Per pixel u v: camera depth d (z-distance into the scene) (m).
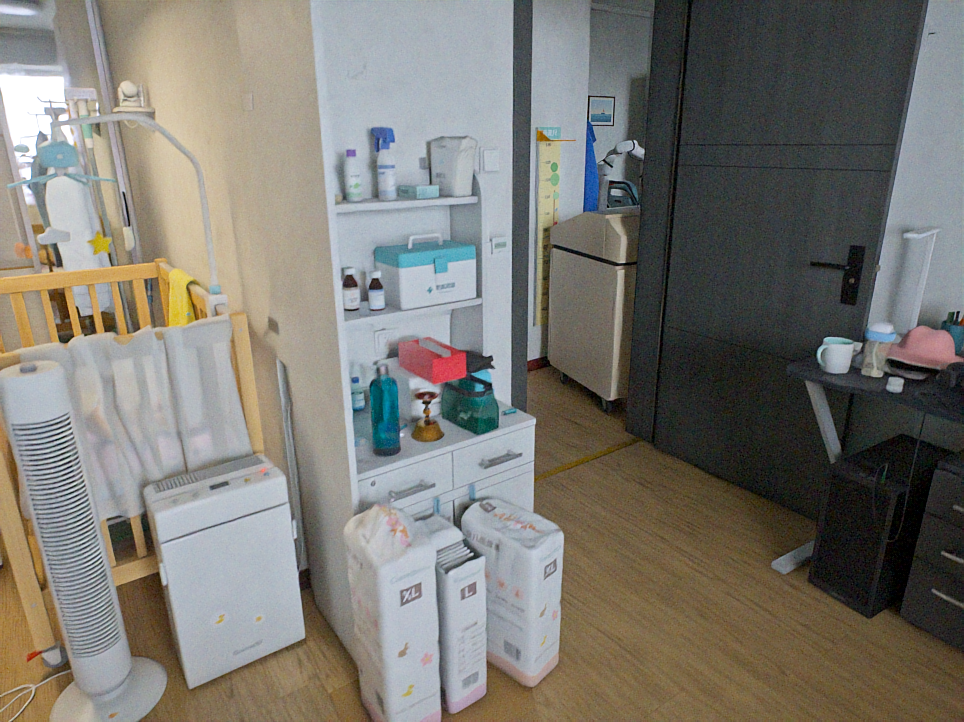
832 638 1.923
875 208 2.105
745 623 1.985
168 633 1.960
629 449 3.110
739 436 2.703
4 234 3.305
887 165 2.052
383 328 2.079
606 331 3.348
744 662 1.837
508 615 1.722
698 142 2.593
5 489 1.636
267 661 1.852
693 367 2.829
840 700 1.710
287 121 1.455
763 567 2.245
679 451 2.987
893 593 2.019
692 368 2.834
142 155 3.075
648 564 2.265
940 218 2.157
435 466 1.771
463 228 2.040
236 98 1.729
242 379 1.922
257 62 1.541
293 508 2.063
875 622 1.986
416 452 1.742
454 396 1.996
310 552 1.994
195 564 1.660
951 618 1.831
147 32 2.467
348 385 1.501
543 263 4.009
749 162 2.431
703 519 2.531
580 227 3.454
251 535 1.731
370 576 1.440
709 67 2.490
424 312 1.918
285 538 1.794
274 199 1.631
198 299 2.240
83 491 1.603
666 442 3.041
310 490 1.866
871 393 1.804
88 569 1.581
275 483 1.733
